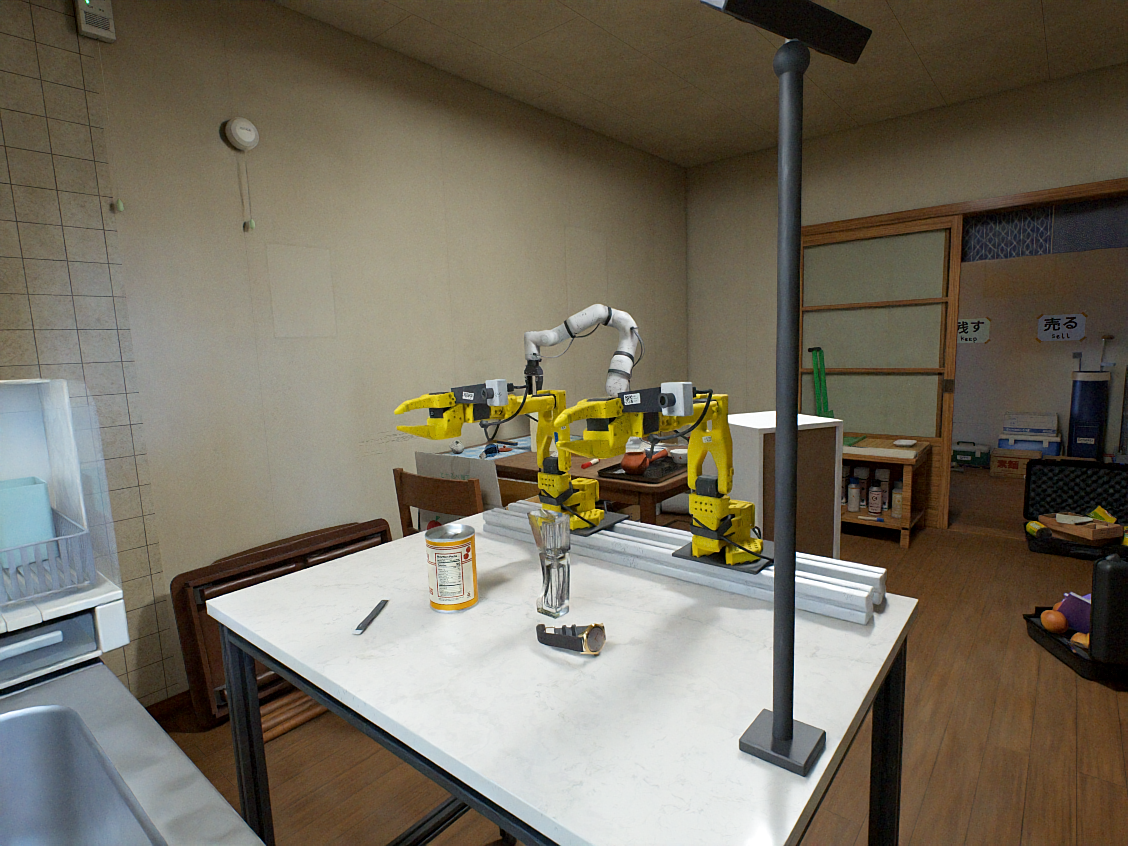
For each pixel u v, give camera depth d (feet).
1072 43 8.942
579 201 11.665
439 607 2.829
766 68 9.393
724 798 1.627
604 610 2.793
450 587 2.804
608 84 9.760
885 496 11.995
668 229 14.232
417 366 9.005
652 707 2.042
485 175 9.803
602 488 7.357
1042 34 8.631
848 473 12.541
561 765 1.777
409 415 8.948
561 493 3.493
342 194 7.936
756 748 1.772
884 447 11.521
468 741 1.901
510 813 1.788
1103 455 15.446
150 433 6.433
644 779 1.708
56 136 5.705
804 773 1.689
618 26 7.975
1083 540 10.272
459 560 2.801
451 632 2.634
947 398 11.675
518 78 9.417
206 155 6.685
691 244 14.852
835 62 9.275
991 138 10.853
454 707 2.084
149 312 6.361
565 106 10.600
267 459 7.393
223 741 6.235
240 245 7.010
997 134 10.792
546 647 2.472
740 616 2.682
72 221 5.833
